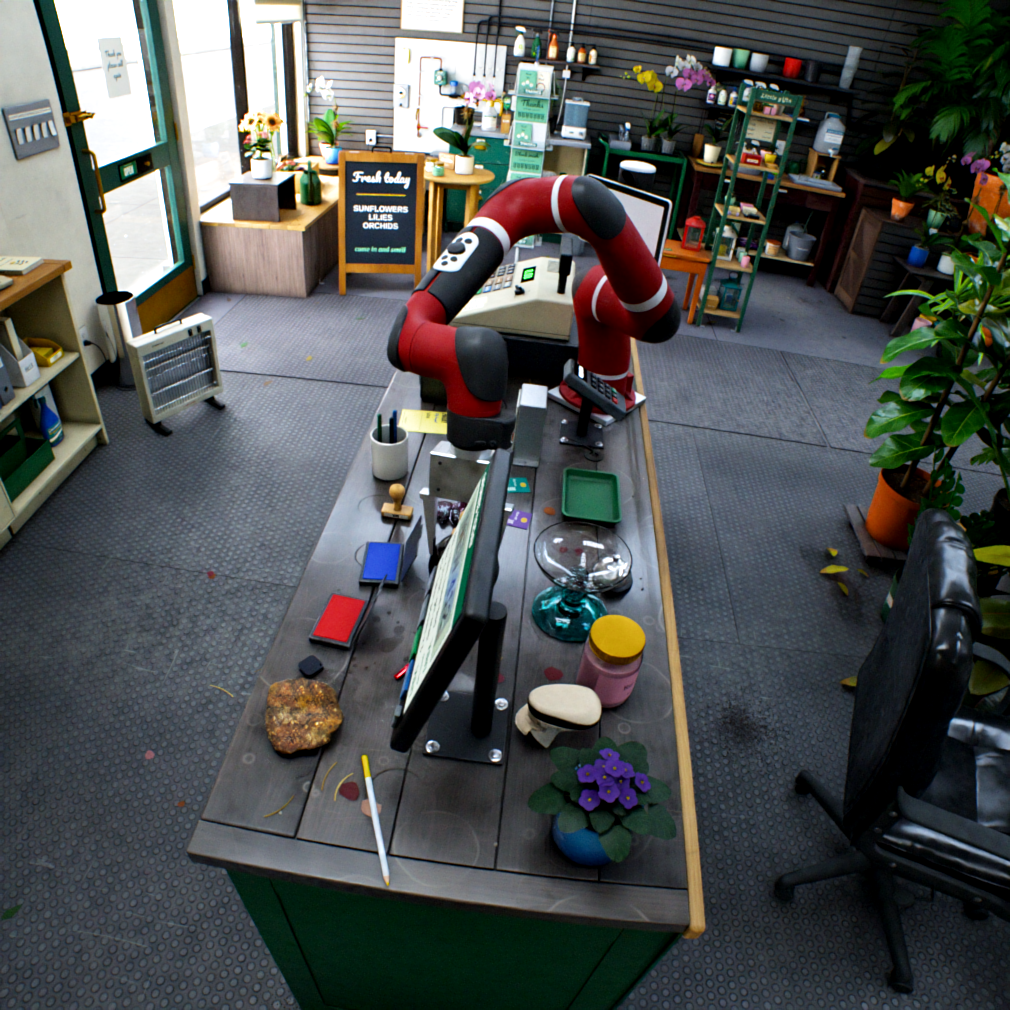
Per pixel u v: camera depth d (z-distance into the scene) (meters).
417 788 0.957
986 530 1.933
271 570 2.544
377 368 3.815
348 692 1.075
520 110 4.117
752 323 4.883
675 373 4.083
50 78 2.689
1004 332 2.282
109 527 2.643
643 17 5.029
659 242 1.483
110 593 2.374
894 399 2.771
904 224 4.840
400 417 1.717
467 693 1.095
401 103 5.615
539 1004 1.166
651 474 1.613
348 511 1.420
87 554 2.514
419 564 1.316
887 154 5.080
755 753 2.083
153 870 1.644
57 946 1.472
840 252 5.486
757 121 5.411
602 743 0.893
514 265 2.086
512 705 1.090
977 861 1.288
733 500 3.131
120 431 3.171
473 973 1.071
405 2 5.117
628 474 1.605
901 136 5.324
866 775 1.334
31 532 2.576
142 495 2.815
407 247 4.508
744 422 3.700
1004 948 1.626
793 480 3.308
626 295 1.354
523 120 4.155
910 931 1.653
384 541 1.358
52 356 2.662
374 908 0.902
